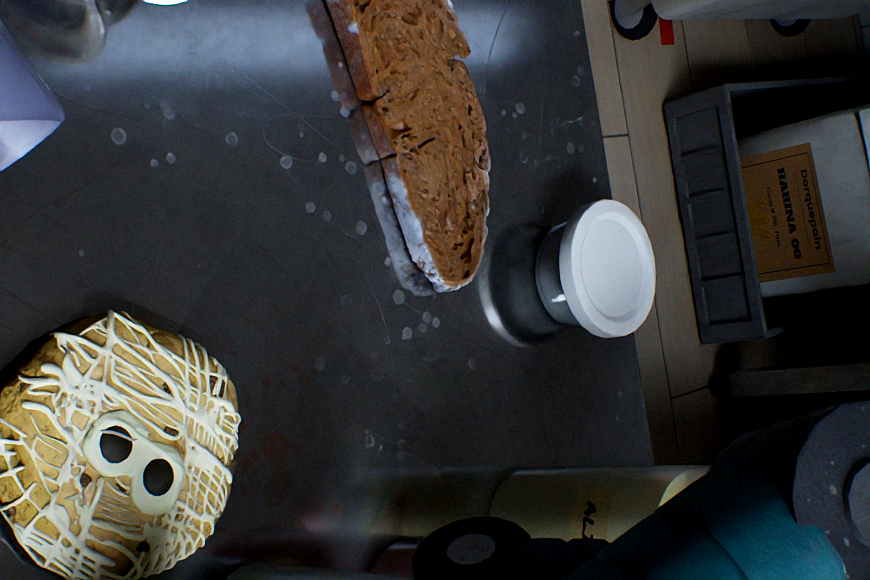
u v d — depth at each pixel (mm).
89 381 459
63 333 462
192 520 483
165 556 476
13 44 442
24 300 469
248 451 526
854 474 101
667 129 2142
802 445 101
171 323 509
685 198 2117
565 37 685
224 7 541
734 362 2199
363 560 560
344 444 559
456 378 607
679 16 1944
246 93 544
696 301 2127
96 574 459
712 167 2076
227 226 531
